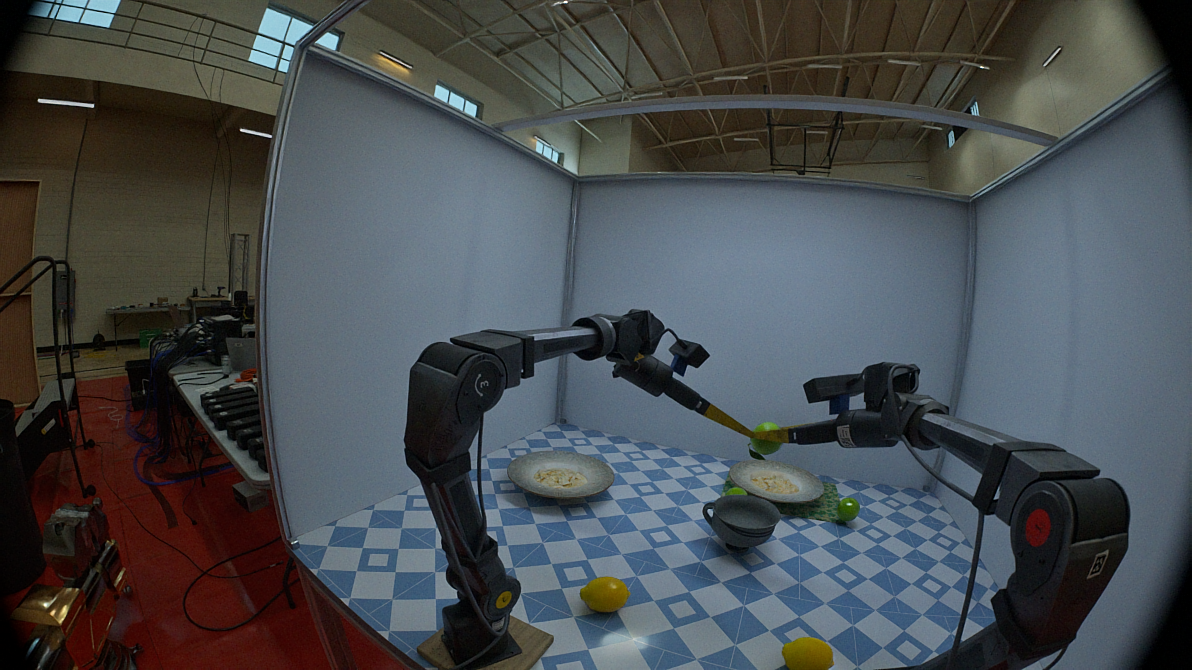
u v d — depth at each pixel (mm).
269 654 932
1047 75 5408
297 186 574
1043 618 98
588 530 828
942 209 908
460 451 372
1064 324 438
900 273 994
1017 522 147
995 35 7438
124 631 620
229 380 1896
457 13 10164
